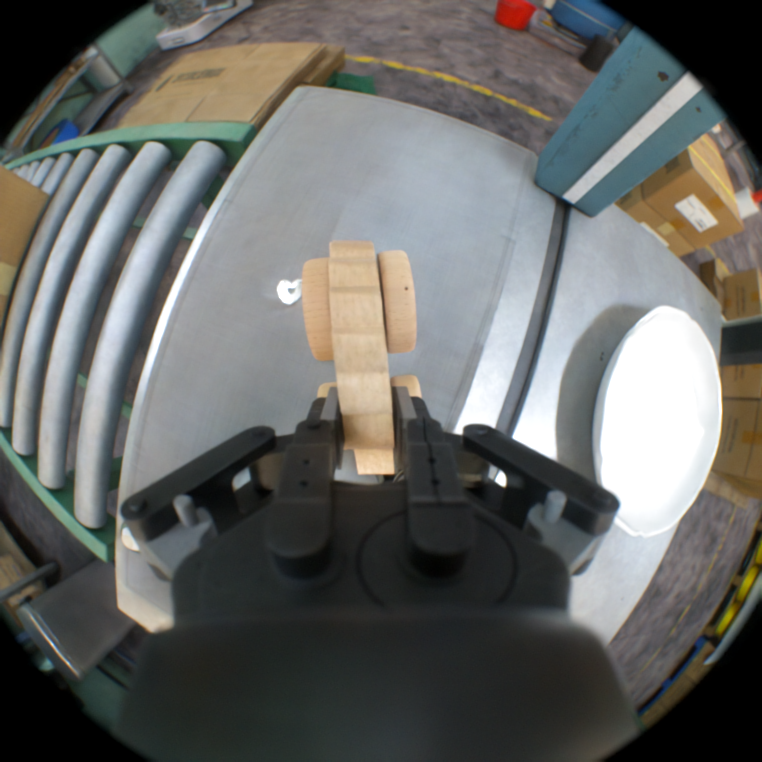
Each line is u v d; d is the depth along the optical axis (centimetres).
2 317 25.6
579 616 26.3
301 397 26.2
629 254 26.8
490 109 98.2
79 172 27.6
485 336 26.4
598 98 12.7
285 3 98.6
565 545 6.3
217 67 76.6
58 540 93.8
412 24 98.8
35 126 45.3
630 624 96.4
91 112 84.4
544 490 7.7
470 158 26.6
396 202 26.5
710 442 22.7
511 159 26.7
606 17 48.7
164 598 25.8
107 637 61.1
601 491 6.7
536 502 8.0
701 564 97.3
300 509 6.0
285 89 79.0
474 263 26.5
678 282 26.9
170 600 25.8
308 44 77.2
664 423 25.7
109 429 28.1
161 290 96.0
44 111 44.1
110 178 28.7
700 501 97.5
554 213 28.0
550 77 99.2
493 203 26.6
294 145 26.5
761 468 48.6
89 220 29.1
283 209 26.4
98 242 26.6
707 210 47.7
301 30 98.1
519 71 98.9
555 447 26.5
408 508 6.8
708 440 23.0
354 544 6.2
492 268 26.5
